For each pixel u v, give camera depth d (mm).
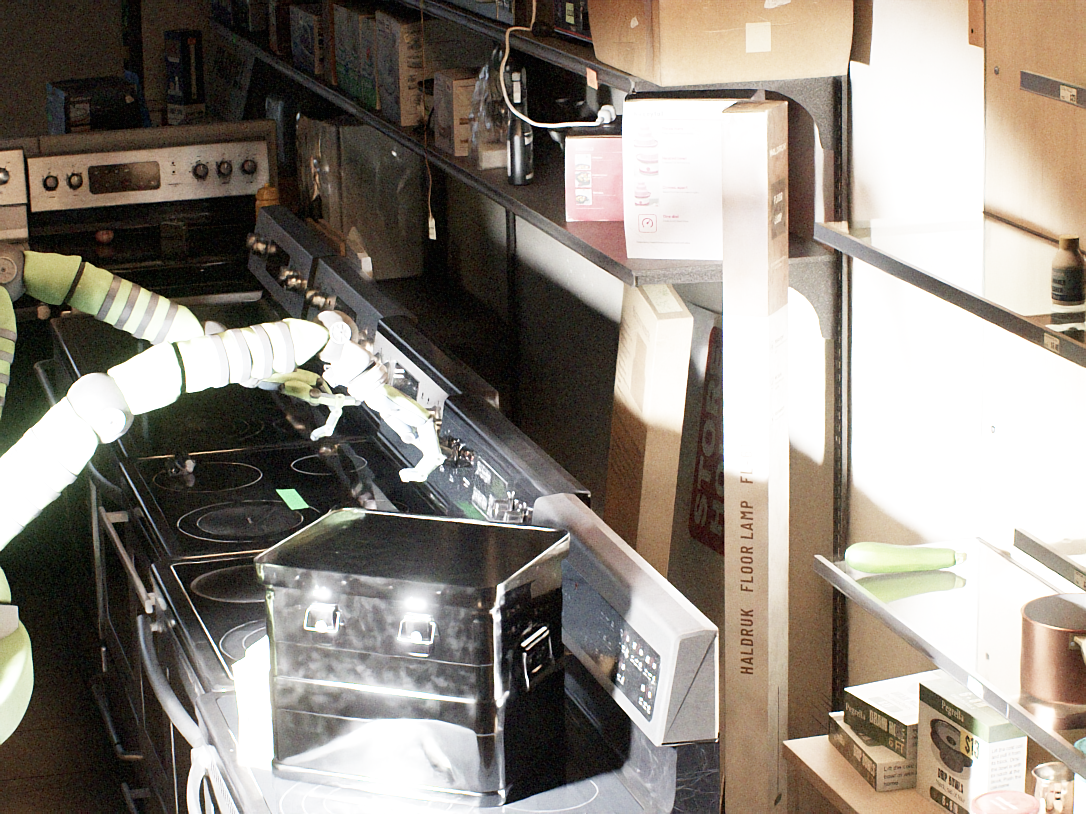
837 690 5726
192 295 8266
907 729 4509
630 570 4319
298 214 8898
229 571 5312
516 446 5074
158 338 4682
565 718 4512
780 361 5357
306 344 4200
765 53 5193
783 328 5360
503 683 4136
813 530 5843
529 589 4196
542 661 4272
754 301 5269
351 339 4233
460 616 4090
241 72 10132
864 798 4499
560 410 7608
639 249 5511
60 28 10754
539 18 6117
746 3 5162
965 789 4355
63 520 8315
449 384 5606
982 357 4693
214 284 8278
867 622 5595
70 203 8646
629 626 4213
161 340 4684
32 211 8612
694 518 6307
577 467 7500
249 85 9977
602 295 7140
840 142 5444
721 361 6202
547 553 4223
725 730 5503
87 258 8355
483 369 8370
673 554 6422
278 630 4216
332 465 6030
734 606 5433
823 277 5522
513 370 7955
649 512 5760
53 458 4075
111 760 6885
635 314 5655
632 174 5474
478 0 6231
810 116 5644
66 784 6732
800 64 5216
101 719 7168
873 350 5440
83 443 4084
